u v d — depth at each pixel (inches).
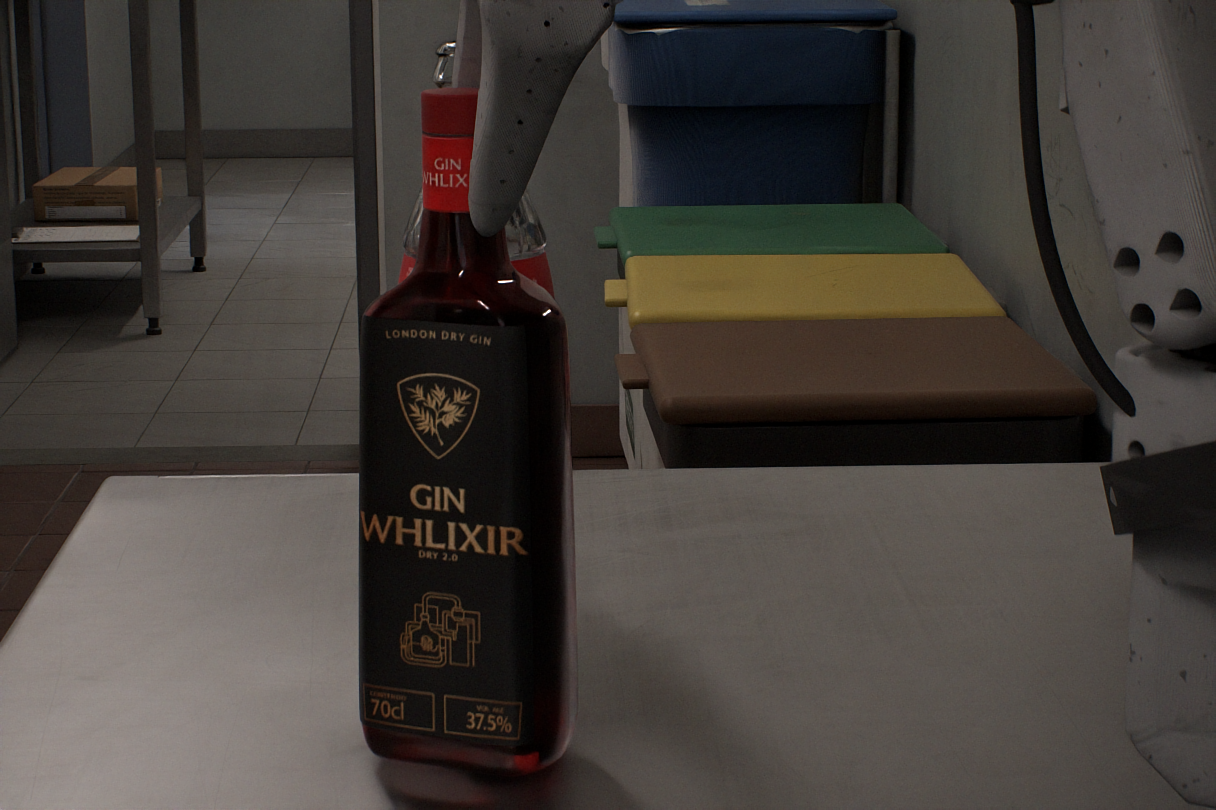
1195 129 16.65
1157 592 18.02
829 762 26.32
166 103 345.75
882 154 137.64
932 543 34.23
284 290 249.13
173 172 333.95
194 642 30.32
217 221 292.60
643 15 135.15
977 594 31.97
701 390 88.13
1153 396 17.45
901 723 27.44
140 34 221.60
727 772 26.06
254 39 344.14
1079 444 93.42
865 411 87.38
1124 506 17.71
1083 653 29.69
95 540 34.67
